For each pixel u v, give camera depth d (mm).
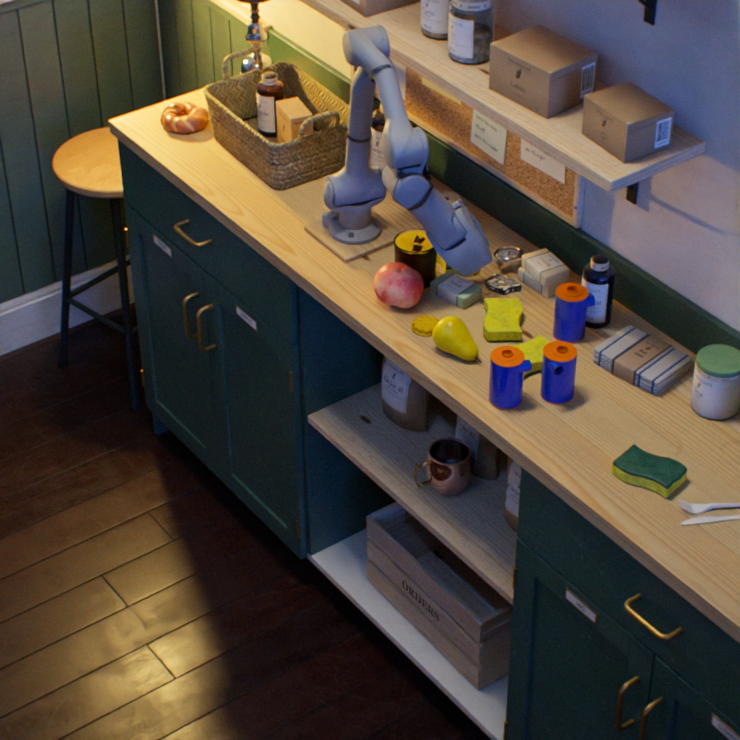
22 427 4467
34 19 4266
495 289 3330
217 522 4175
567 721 3206
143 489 4273
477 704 3571
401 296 3251
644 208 3162
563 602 3060
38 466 4344
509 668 3301
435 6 3221
